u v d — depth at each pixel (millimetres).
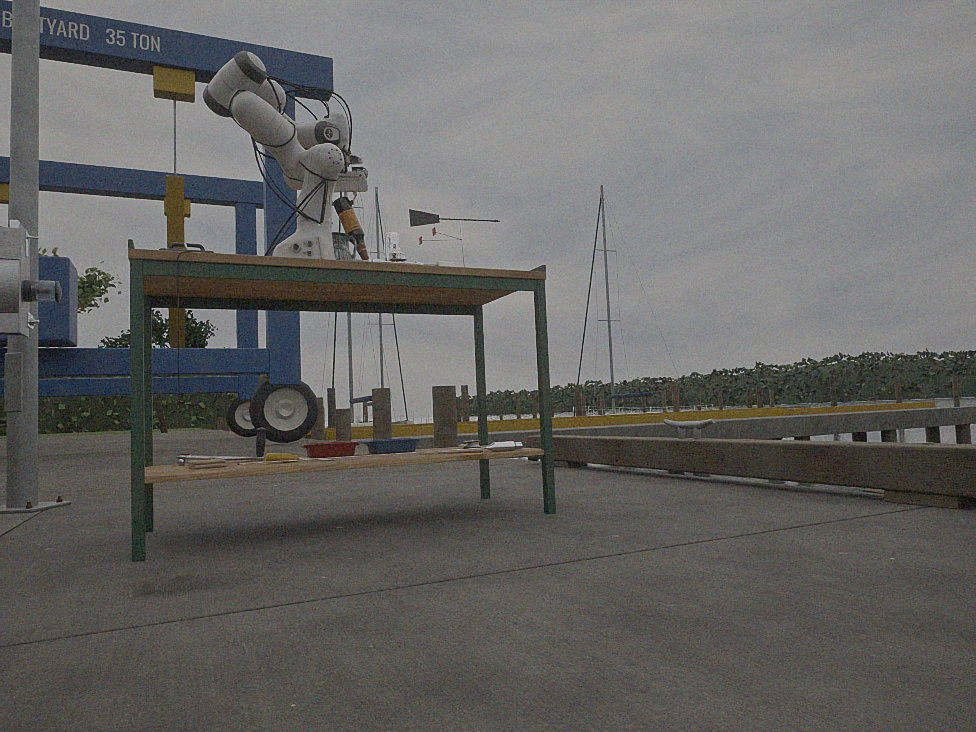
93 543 2071
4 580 1597
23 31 3172
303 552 1796
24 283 2646
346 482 3752
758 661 906
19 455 3031
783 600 1179
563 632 1060
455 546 1793
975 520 1839
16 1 3178
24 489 3030
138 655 1032
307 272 2014
